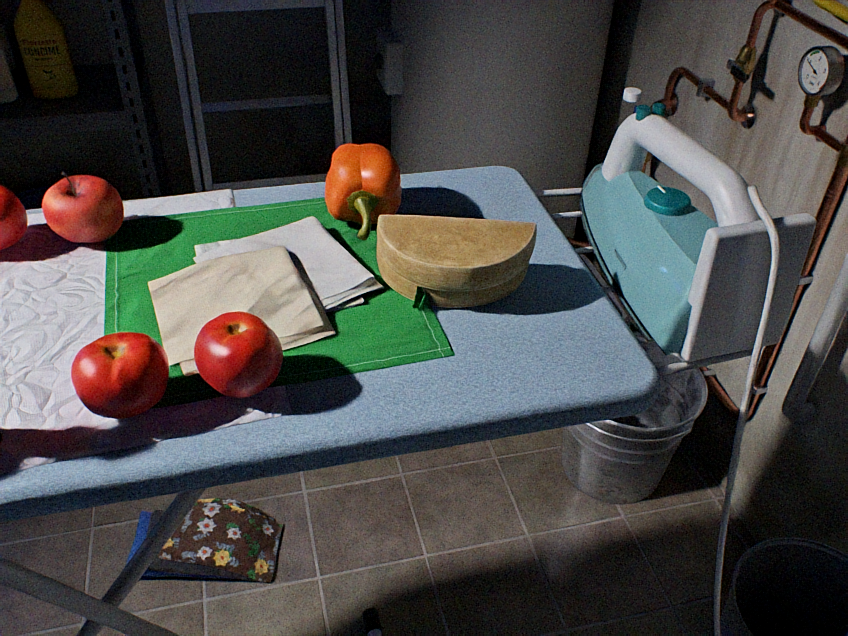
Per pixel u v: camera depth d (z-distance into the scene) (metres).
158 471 0.544
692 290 0.629
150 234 0.763
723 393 1.589
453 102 1.731
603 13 1.693
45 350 0.631
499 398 0.605
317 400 0.598
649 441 1.447
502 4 1.578
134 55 2.005
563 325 0.676
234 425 0.575
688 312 0.636
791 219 0.610
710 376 1.627
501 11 1.587
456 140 1.781
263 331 0.573
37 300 0.680
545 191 0.890
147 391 0.548
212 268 0.694
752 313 0.646
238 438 0.566
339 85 1.925
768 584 1.310
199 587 1.454
